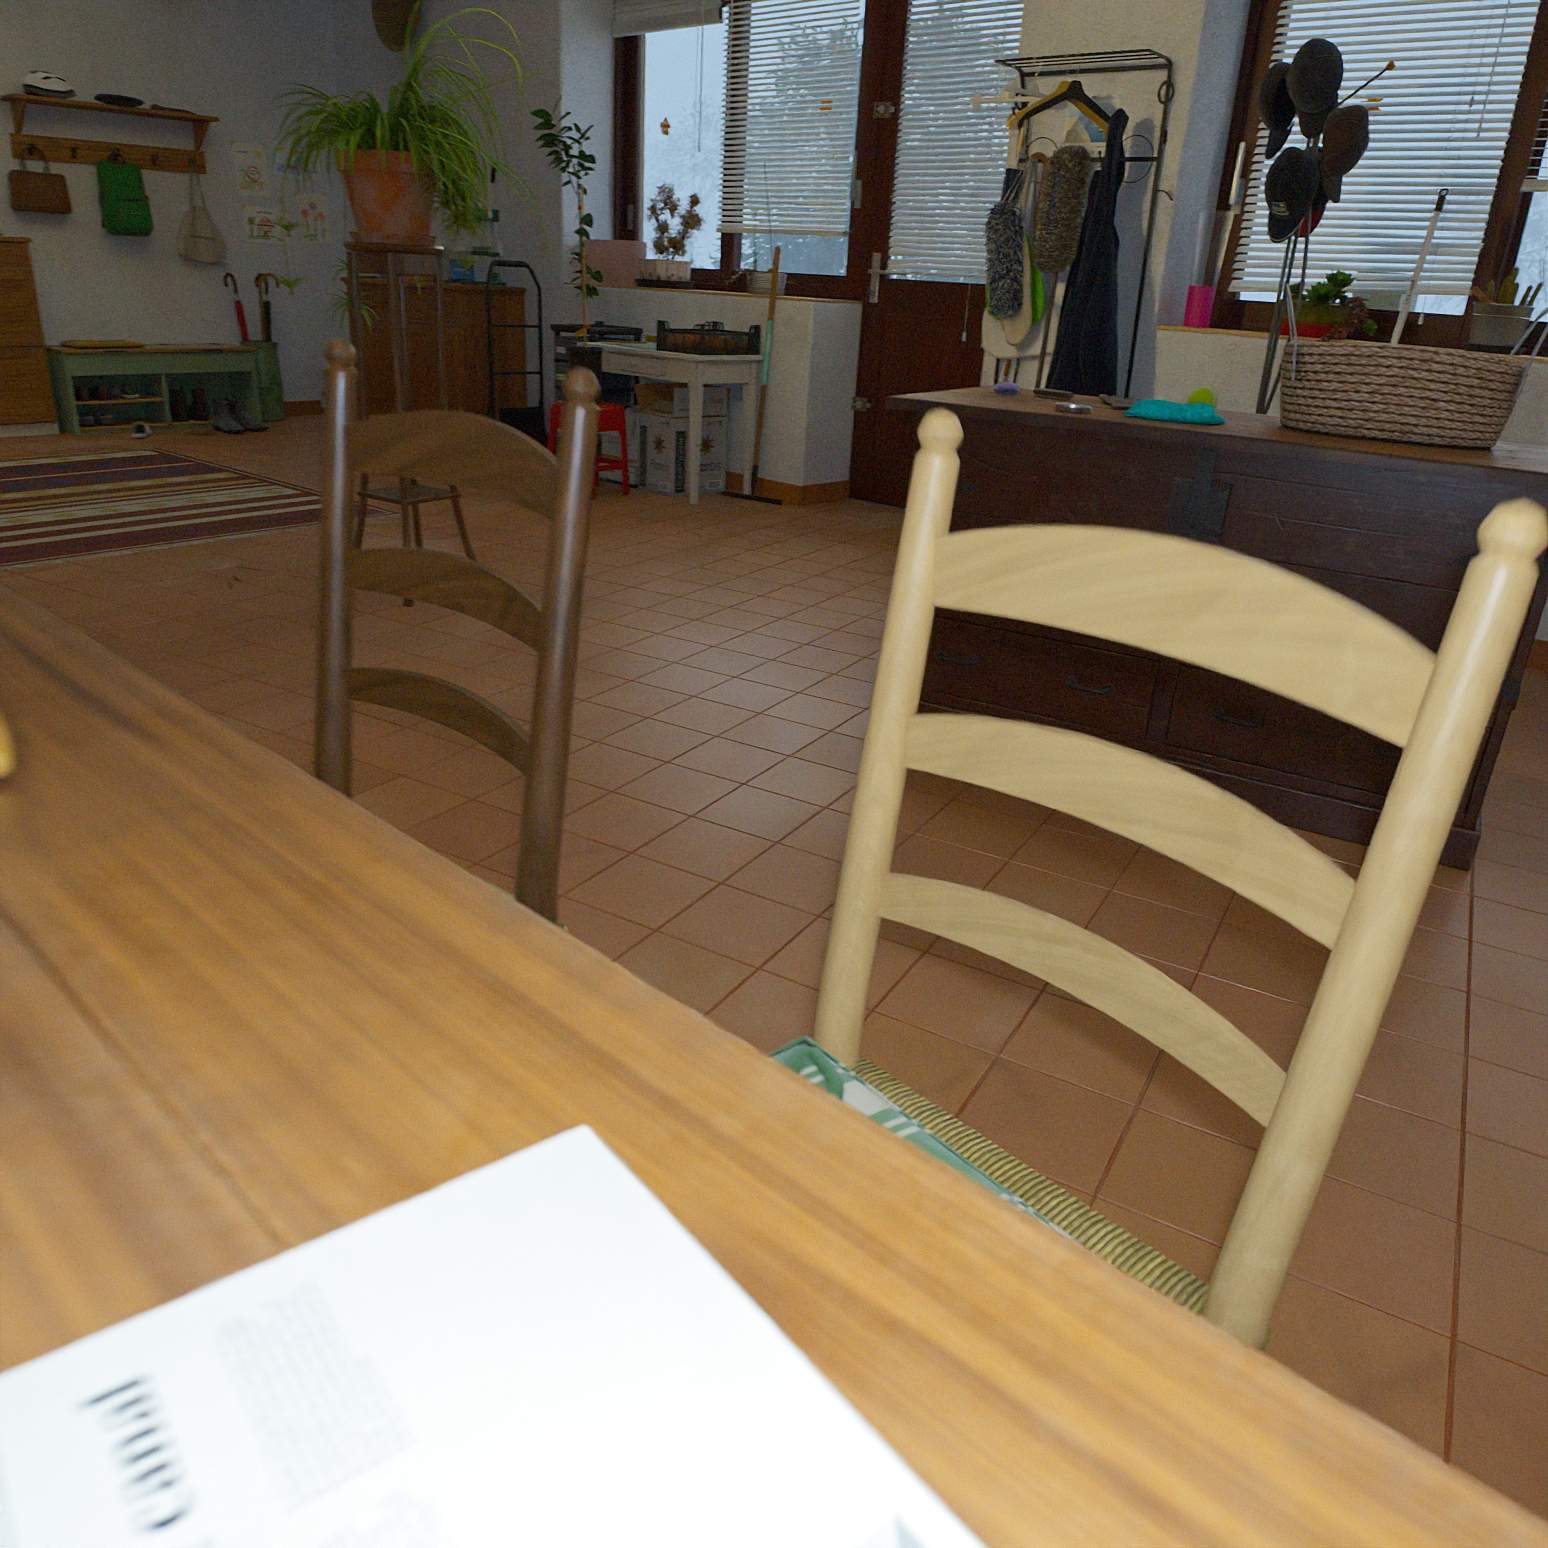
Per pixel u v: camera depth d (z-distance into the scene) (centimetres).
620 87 619.7
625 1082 38.9
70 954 43.9
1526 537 51.5
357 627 337.9
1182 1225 136.2
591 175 628.1
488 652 322.7
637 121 624.8
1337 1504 26.2
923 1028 170.4
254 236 721.6
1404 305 369.0
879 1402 28.2
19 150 615.8
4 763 57.2
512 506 519.9
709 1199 34.2
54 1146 34.5
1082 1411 28.2
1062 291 445.3
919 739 80.2
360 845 53.5
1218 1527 25.6
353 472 113.3
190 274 701.5
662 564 431.7
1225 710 244.2
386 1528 23.9
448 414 104.5
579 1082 38.8
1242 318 438.4
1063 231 427.7
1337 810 237.6
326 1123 36.2
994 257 439.0
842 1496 25.2
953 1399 28.3
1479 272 382.9
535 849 101.9
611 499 548.8
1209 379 416.8
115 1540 23.3
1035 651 261.4
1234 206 429.0
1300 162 349.7
